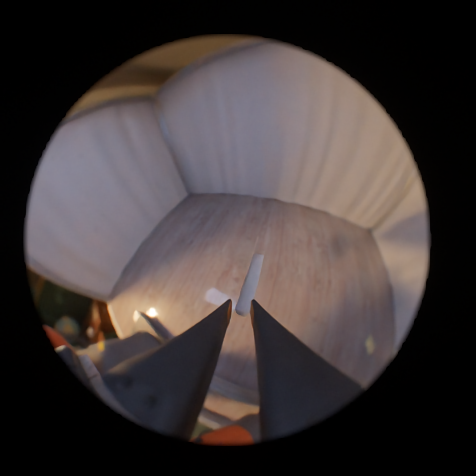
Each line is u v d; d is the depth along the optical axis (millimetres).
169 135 483
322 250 372
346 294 216
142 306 341
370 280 181
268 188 634
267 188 636
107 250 380
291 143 334
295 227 488
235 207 677
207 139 479
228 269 417
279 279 350
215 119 351
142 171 476
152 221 692
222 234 543
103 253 356
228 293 355
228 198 771
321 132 200
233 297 342
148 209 633
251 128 353
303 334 200
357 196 288
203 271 428
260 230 517
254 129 351
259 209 626
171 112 313
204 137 469
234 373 161
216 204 743
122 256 488
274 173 529
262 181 604
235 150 497
